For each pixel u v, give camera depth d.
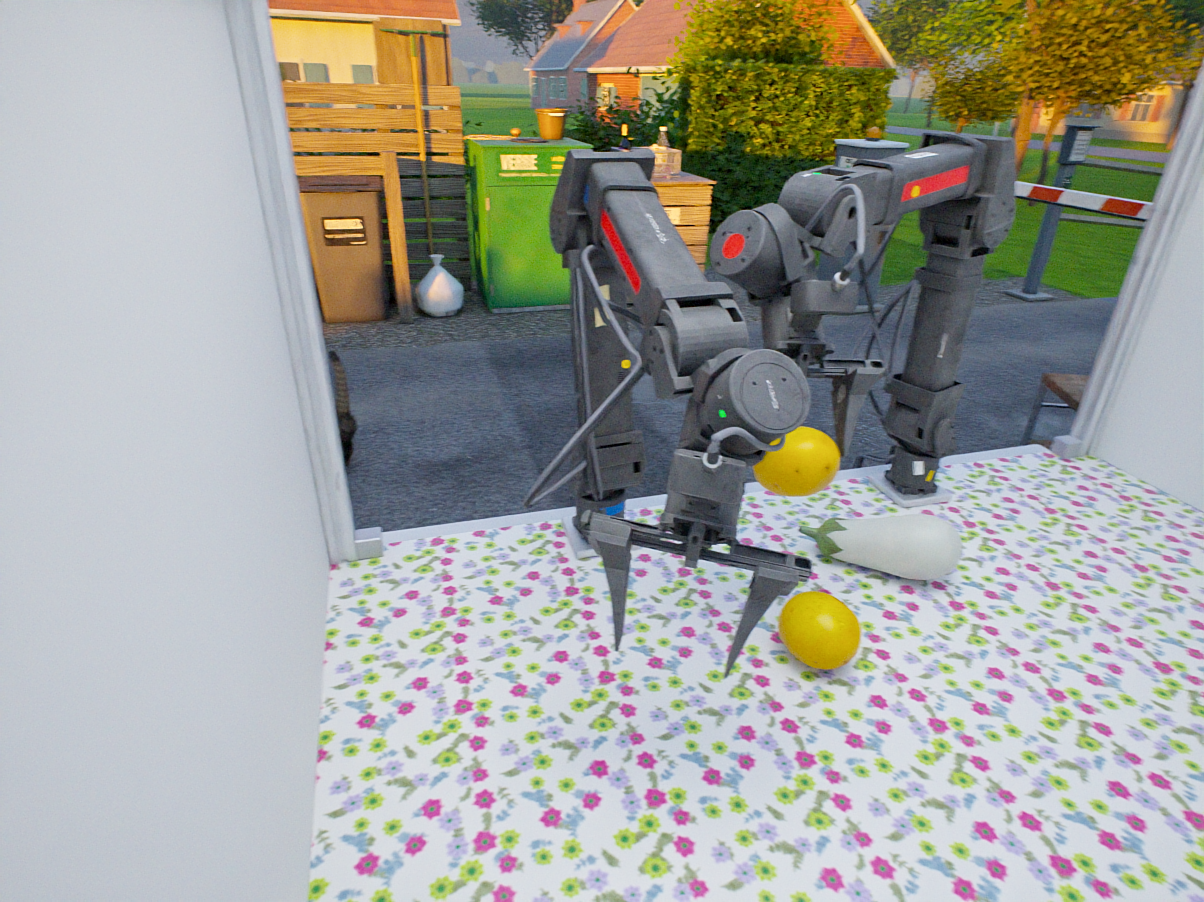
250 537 0.450
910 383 0.925
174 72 0.399
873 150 4.543
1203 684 0.700
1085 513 0.981
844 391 0.677
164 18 0.392
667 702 0.661
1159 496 1.029
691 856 0.529
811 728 0.638
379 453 2.951
